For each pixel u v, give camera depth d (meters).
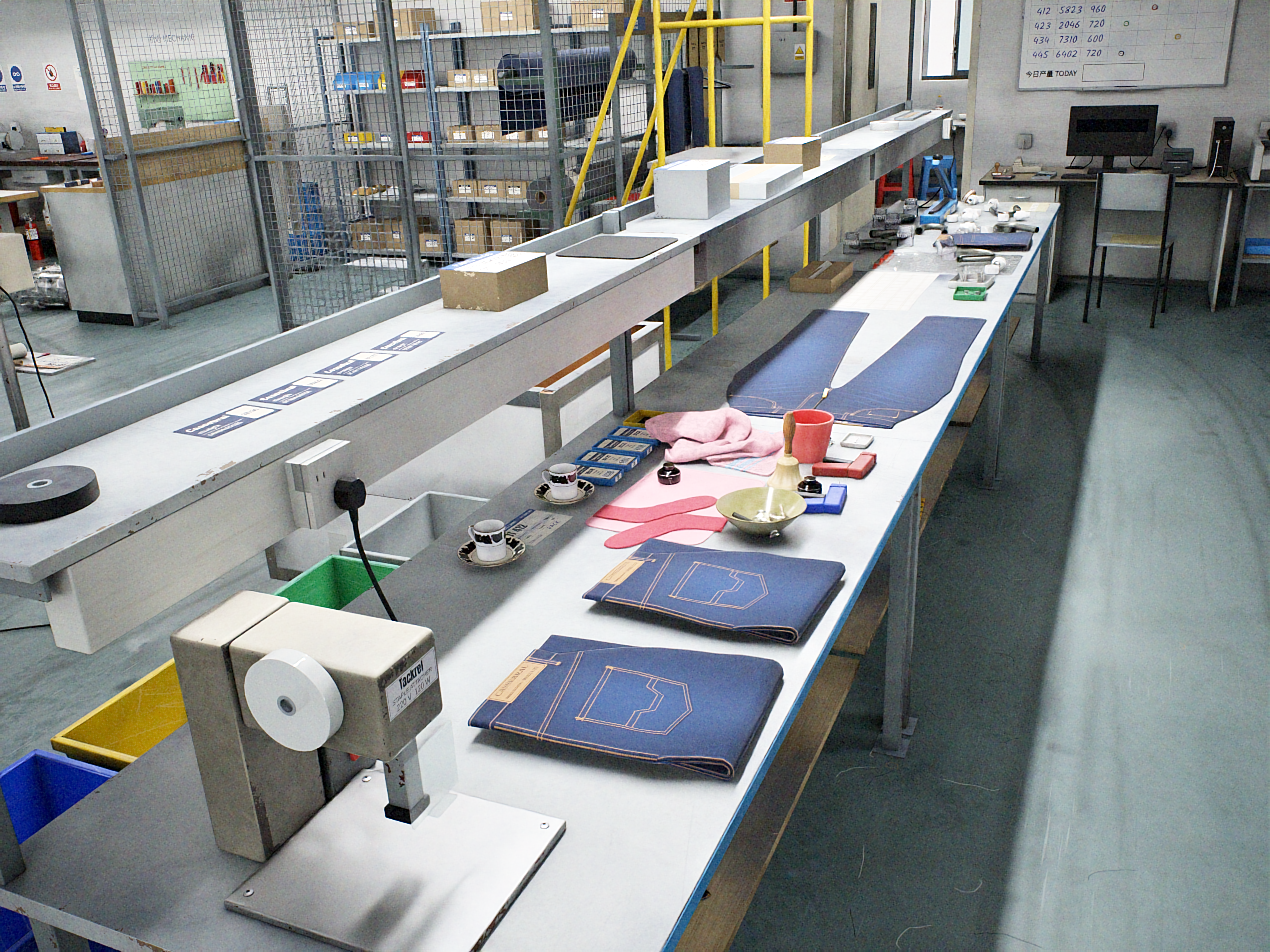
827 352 3.229
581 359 3.602
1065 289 7.281
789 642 1.732
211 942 1.209
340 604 2.603
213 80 9.654
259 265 8.473
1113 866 2.378
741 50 7.788
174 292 7.697
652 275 2.347
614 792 1.416
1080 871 2.369
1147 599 3.439
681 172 2.747
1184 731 2.808
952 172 10.334
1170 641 3.207
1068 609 3.404
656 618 1.828
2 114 10.816
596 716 1.521
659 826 1.352
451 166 9.039
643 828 1.350
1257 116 6.710
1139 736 2.797
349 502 1.399
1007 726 2.861
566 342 2.020
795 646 1.727
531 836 1.327
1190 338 6.091
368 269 6.541
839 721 2.913
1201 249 7.031
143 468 1.289
